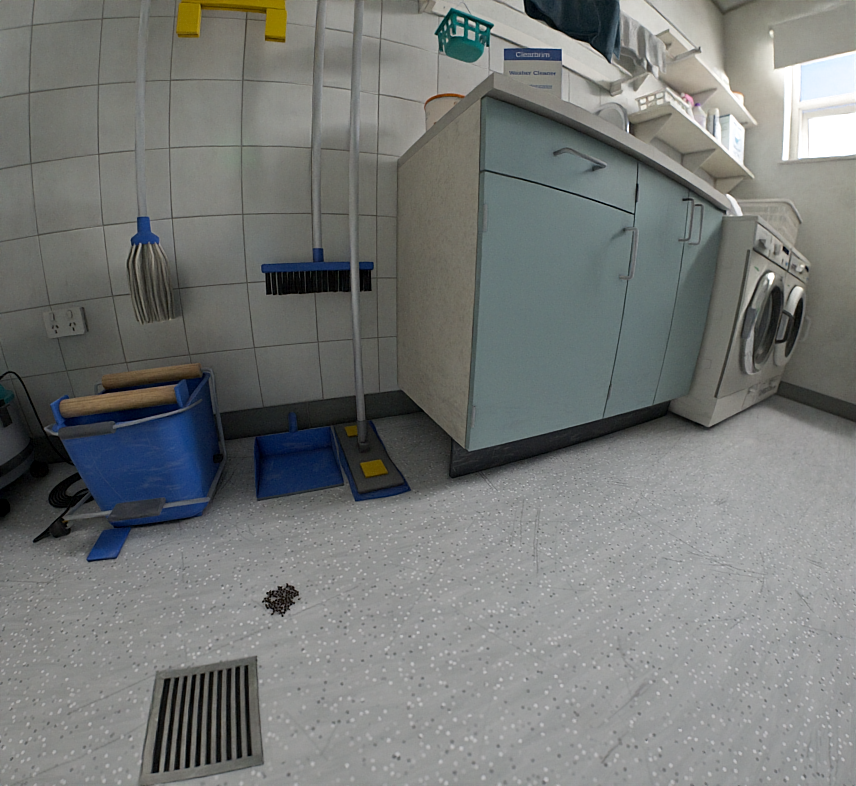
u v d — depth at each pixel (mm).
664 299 867
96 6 401
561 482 815
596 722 294
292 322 957
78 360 712
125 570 465
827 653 286
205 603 440
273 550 574
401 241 955
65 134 506
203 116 647
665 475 824
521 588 512
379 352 1108
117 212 643
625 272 756
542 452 952
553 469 875
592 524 658
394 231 985
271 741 270
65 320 644
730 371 1016
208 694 306
